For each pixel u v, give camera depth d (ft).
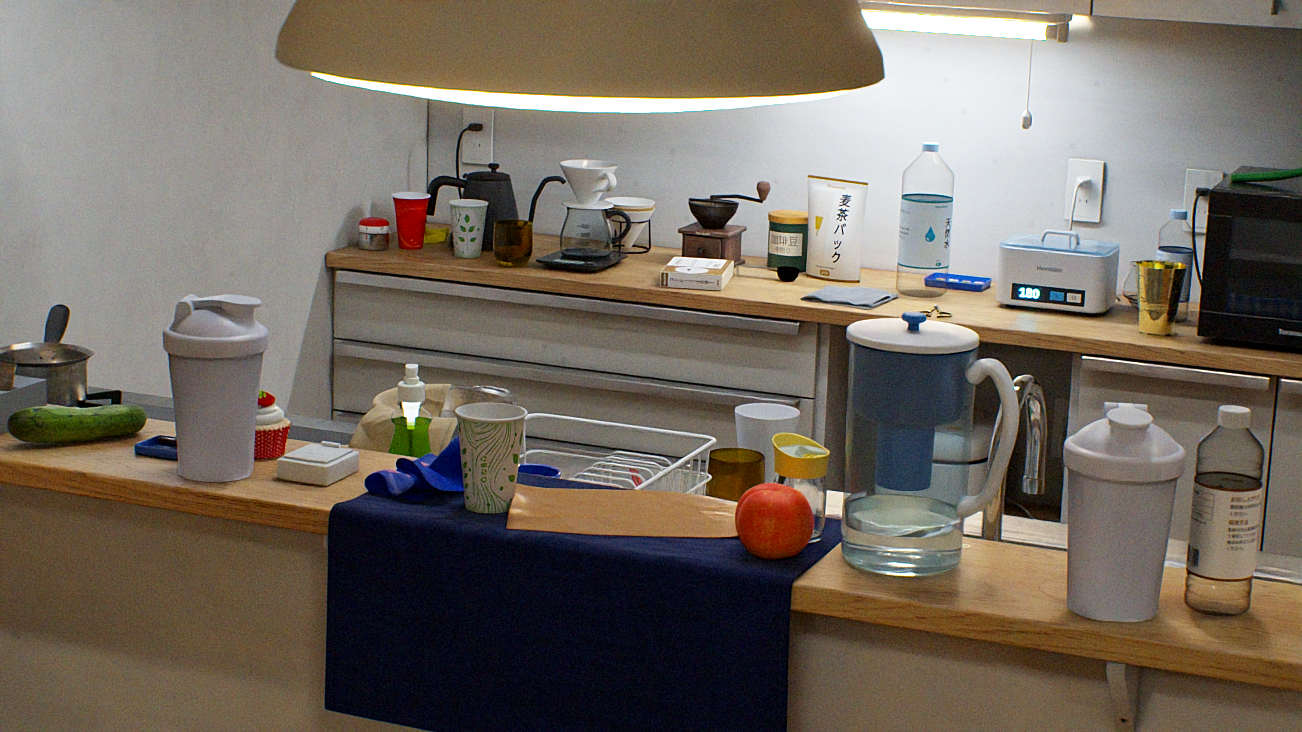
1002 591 7.992
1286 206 13.653
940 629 7.833
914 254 15.022
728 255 15.783
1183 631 7.655
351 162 16.105
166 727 9.508
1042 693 8.099
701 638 8.145
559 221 16.824
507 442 8.577
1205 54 14.935
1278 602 7.986
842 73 3.853
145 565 9.394
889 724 8.332
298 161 15.452
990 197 15.627
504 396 11.170
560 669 8.374
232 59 14.574
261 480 8.983
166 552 9.344
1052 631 7.690
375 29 3.745
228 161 14.667
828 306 14.706
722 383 15.110
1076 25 15.201
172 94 14.013
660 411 15.310
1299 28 13.695
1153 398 14.093
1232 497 7.680
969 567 8.241
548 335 15.505
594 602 8.273
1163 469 7.569
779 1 3.788
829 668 8.377
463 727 8.567
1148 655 7.585
